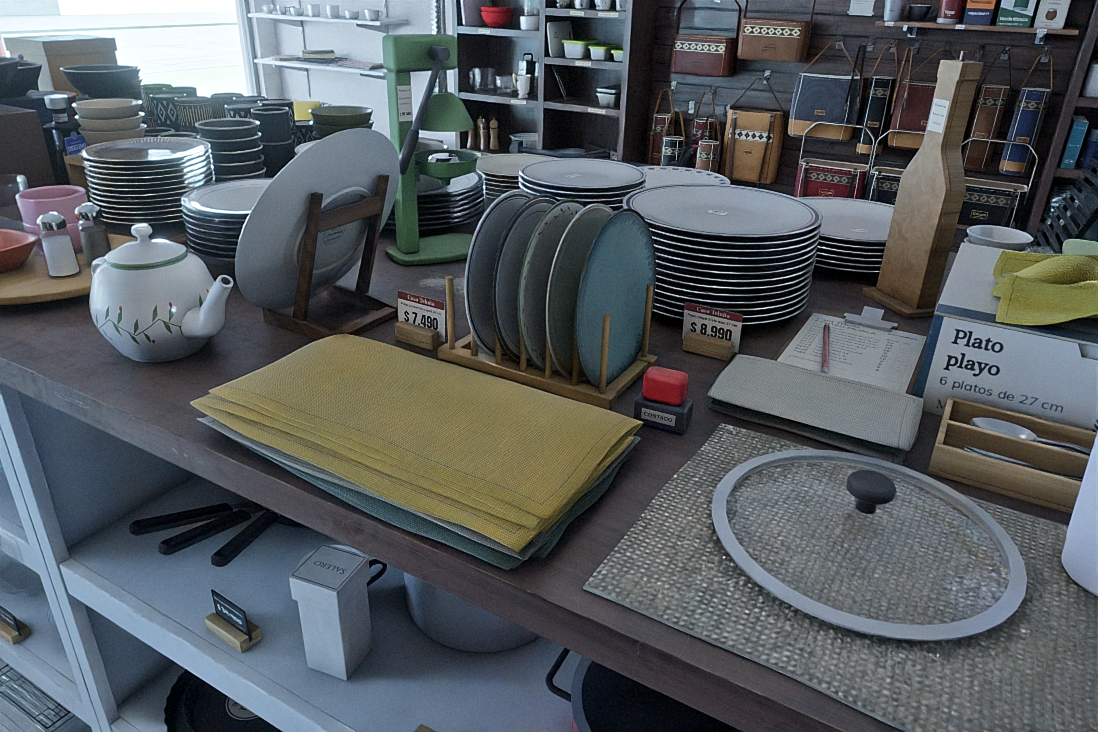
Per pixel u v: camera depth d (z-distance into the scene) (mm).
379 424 729
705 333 975
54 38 2092
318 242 970
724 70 4026
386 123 5545
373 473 666
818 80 3826
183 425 794
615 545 642
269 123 1695
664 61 4350
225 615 1069
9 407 1074
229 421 736
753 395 827
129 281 864
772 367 891
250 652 1048
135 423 812
